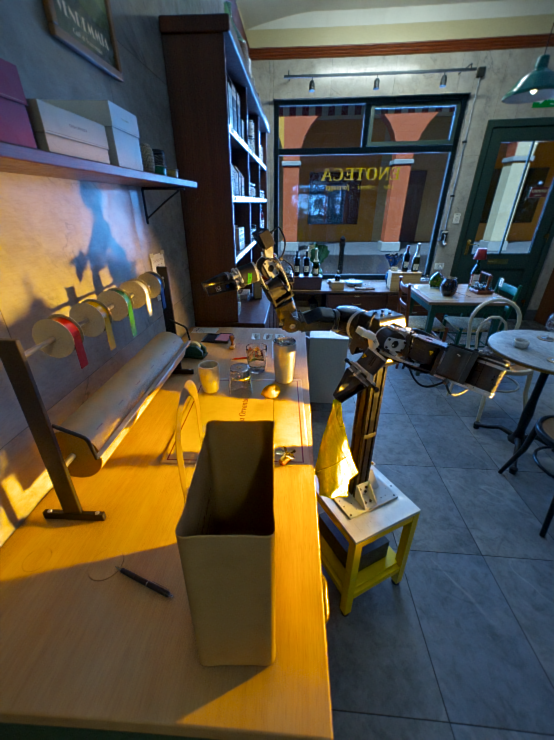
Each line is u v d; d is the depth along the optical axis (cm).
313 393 282.2
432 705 115.3
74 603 60.3
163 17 140.7
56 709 48.2
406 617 138.7
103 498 81.2
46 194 80.6
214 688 49.8
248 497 67.4
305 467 90.2
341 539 142.4
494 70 363.6
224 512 69.5
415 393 298.8
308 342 265.1
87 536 72.1
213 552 40.0
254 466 63.6
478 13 345.5
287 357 125.8
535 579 152.9
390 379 322.4
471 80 368.2
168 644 54.6
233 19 291.1
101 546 70.0
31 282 76.6
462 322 333.9
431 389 305.1
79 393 94.6
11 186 70.9
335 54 364.6
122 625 57.1
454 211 424.8
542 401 286.7
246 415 112.3
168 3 152.4
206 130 158.0
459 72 363.4
